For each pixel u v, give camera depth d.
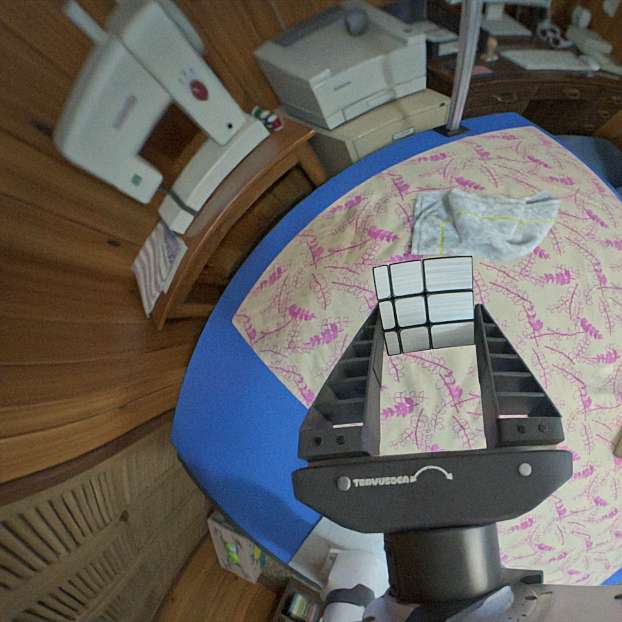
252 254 0.181
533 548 0.612
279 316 0.273
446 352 0.379
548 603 0.094
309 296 0.278
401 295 0.111
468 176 0.228
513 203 0.248
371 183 0.194
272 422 0.347
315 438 0.093
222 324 0.225
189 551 0.707
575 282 0.363
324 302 0.291
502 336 0.132
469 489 0.098
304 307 0.283
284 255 0.219
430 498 0.094
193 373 0.230
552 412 0.126
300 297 0.272
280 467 0.385
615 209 0.287
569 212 0.291
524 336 0.393
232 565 1.016
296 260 0.235
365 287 0.300
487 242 0.275
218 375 0.266
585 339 0.415
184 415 0.251
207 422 0.290
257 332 0.269
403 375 0.379
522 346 0.400
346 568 0.444
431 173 0.211
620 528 0.669
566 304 0.379
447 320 0.128
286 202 0.373
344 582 0.414
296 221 0.187
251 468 0.365
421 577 0.085
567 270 0.350
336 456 0.101
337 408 0.104
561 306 0.380
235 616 0.872
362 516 0.087
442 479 0.096
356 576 0.437
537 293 0.362
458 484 0.097
